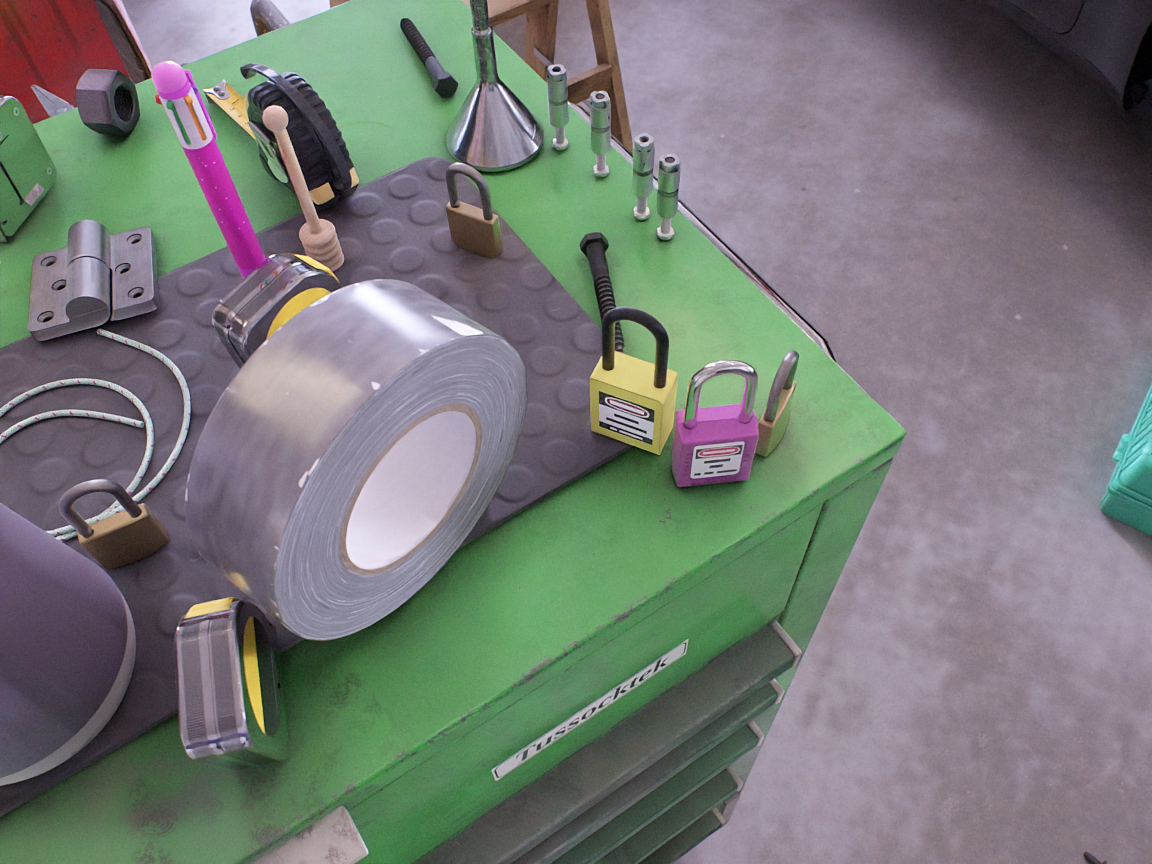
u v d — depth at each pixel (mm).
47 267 575
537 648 449
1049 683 1501
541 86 670
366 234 589
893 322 1898
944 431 1757
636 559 472
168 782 421
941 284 1947
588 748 595
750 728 784
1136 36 1741
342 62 691
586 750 594
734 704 621
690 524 481
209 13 2526
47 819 414
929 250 1998
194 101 453
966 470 1712
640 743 596
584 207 604
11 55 1764
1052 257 1978
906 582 1599
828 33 2401
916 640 1545
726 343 543
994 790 1417
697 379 427
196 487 360
